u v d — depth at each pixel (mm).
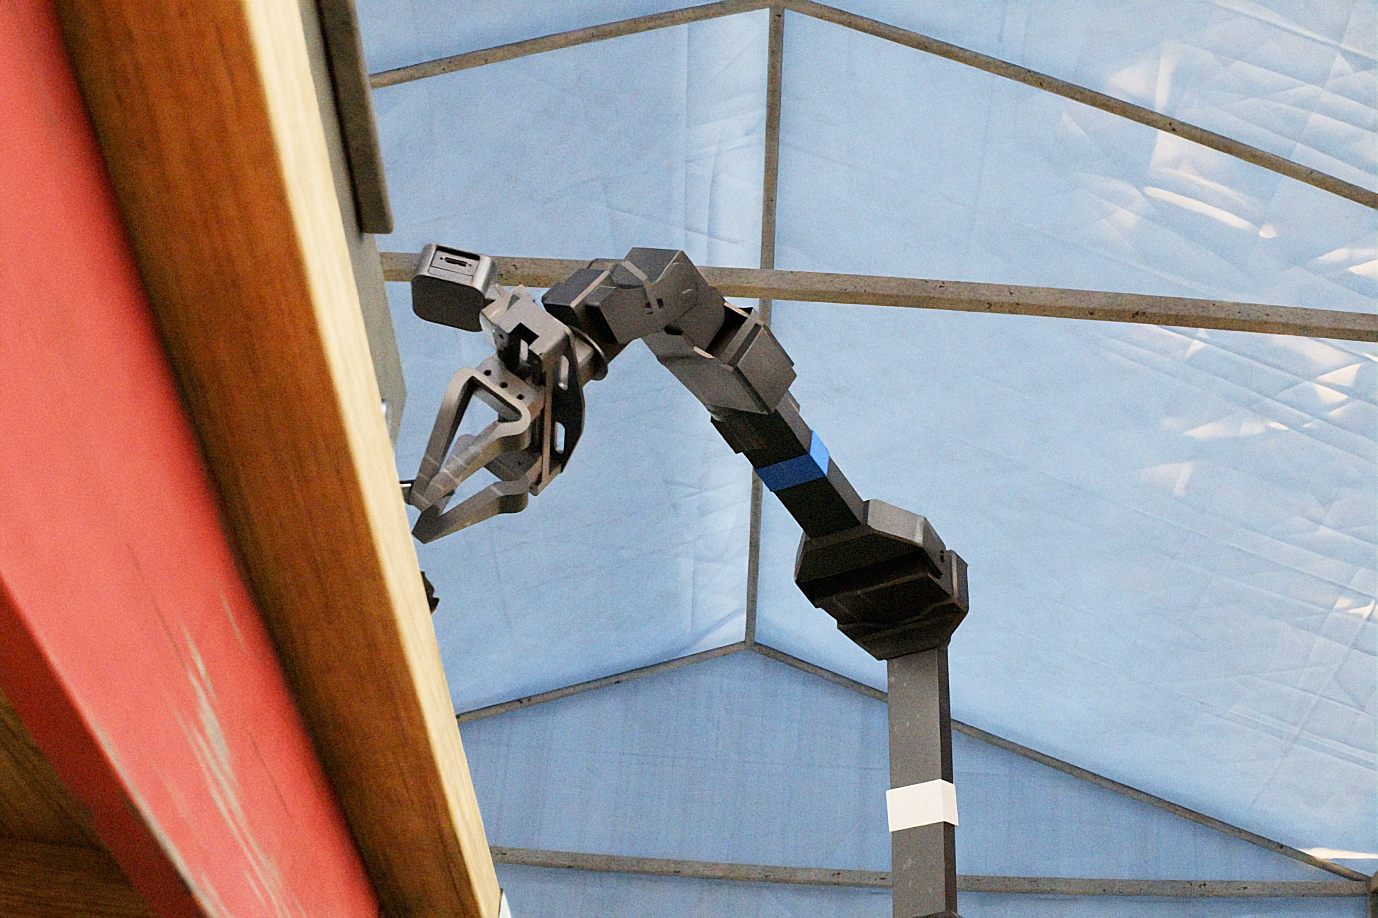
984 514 4047
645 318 1041
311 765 723
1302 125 2832
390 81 3019
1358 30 2617
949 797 1209
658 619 4785
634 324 1036
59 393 437
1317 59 2705
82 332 450
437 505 1011
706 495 4382
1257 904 4527
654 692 4952
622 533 4389
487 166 3290
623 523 4353
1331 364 3194
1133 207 3155
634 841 4691
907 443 3990
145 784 516
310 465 568
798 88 3327
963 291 2706
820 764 4815
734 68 3284
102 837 534
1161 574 3900
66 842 865
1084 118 3053
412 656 671
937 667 1251
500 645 4644
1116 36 2878
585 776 4804
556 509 4209
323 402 540
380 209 633
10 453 408
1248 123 2885
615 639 4806
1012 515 3999
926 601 1249
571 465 4094
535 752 4848
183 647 550
